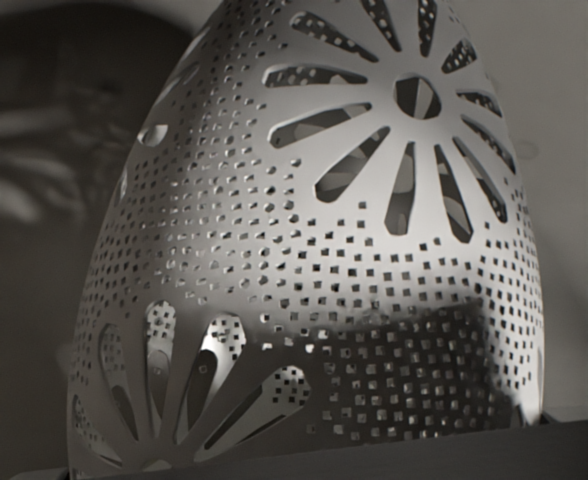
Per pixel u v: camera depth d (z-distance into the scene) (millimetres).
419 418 98
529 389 107
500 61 143
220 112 104
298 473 64
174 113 109
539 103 143
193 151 104
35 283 155
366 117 100
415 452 64
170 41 150
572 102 142
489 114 107
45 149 153
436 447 64
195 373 152
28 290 155
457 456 62
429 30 124
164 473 68
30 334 155
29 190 154
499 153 120
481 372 101
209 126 104
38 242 154
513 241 106
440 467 61
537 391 110
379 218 98
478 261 101
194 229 102
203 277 100
